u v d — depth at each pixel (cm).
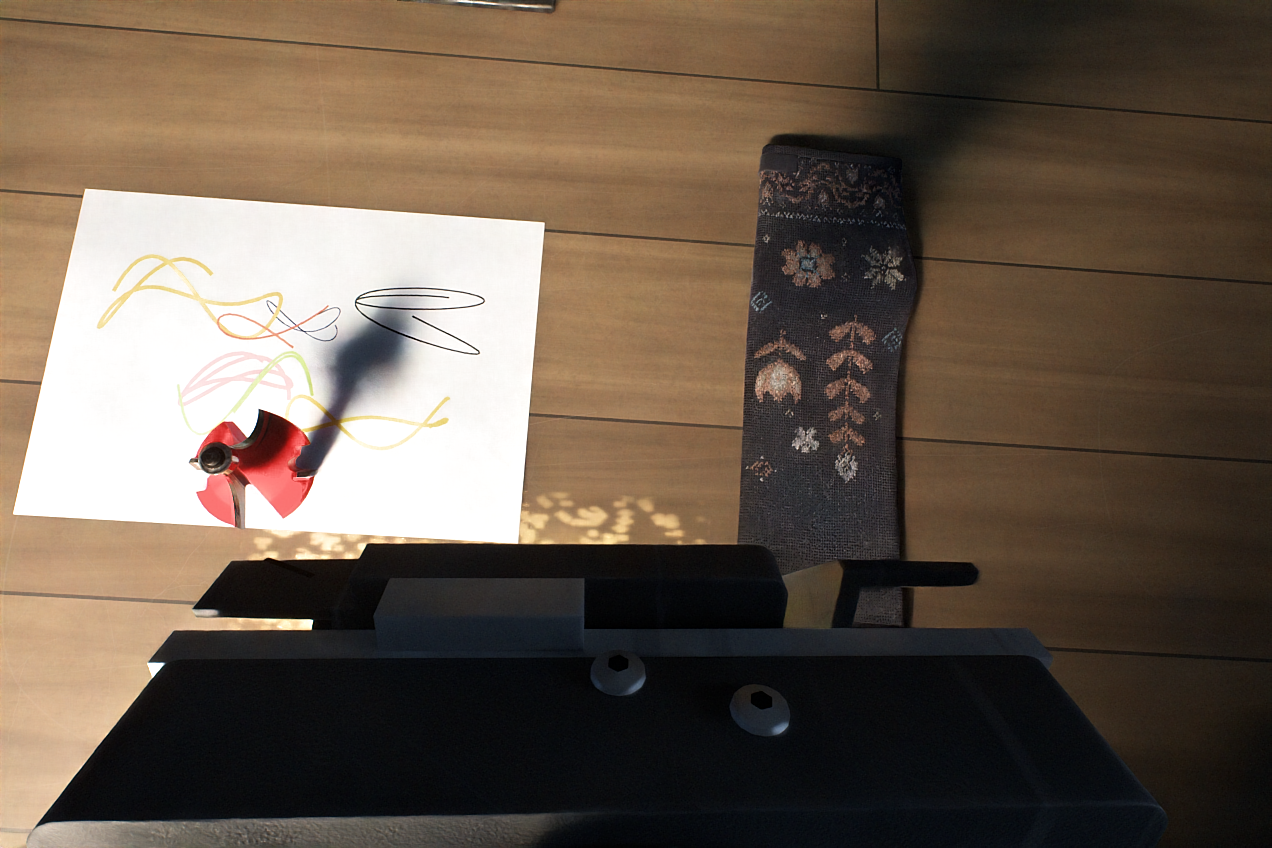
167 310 33.1
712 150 36.1
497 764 6.0
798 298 34.1
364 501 31.8
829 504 32.2
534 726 6.4
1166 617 32.6
